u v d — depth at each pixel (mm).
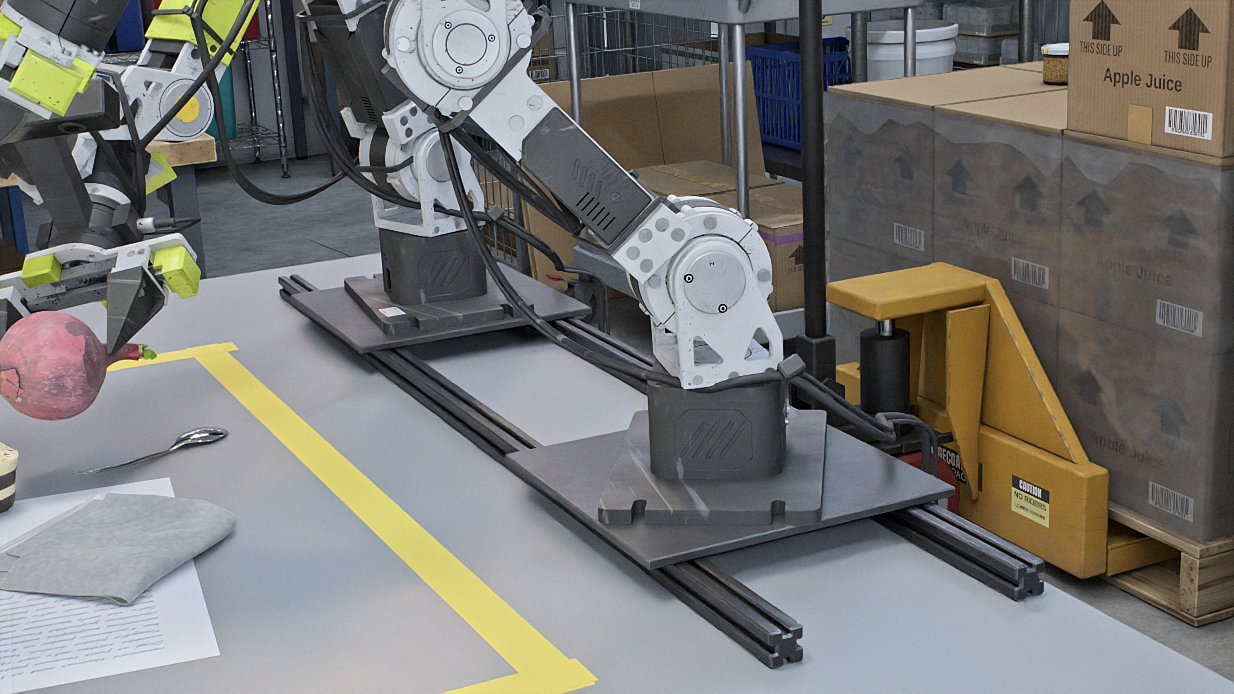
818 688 852
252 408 1332
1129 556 2661
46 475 1208
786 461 1060
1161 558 2692
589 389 1337
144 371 1445
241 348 1499
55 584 1008
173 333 1558
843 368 3156
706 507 994
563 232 4445
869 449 1100
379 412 1308
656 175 4150
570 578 994
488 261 1028
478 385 1361
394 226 1486
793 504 992
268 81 6790
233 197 6139
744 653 892
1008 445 2738
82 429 1303
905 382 2780
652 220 987
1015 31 7255
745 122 3433
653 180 4088
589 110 4466
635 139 4523
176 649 929
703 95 4602
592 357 1031
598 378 1364
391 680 883
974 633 902
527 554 1031
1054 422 2658
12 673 911
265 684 885
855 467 1070
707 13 3432
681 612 943
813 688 852
